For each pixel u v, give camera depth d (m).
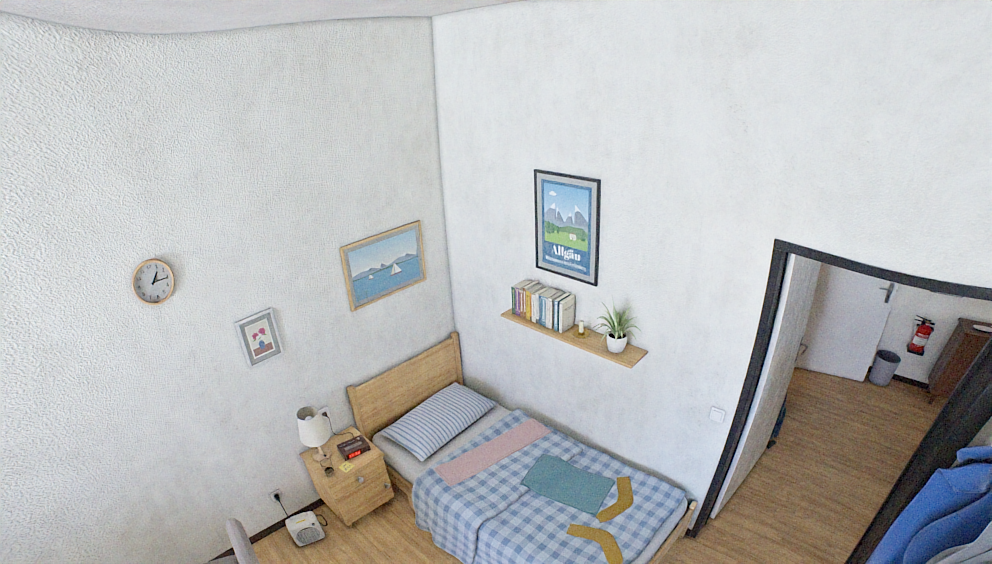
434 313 3.453
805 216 1.685
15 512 1.733
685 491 2.598
